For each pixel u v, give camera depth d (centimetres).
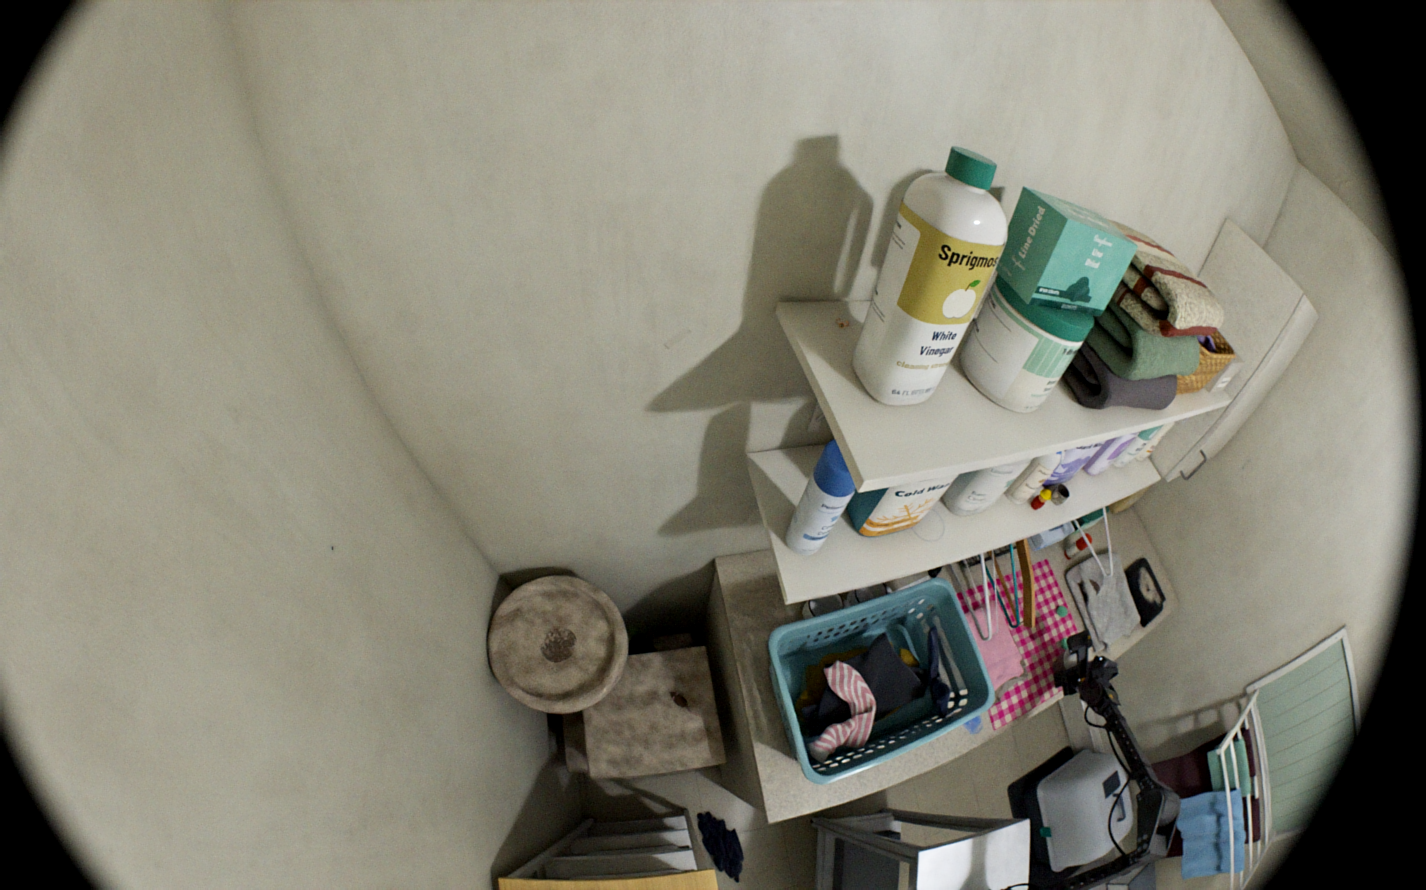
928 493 62.3
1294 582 40.1
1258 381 46.0
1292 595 39.8
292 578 35.2
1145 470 80.2
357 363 53.8
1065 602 102.8
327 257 41.2
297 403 40.1
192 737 15.1
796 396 73.7
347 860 25.2
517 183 41.1
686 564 119.7
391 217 40.2
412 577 63.9
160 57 9.9
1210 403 51.1
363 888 24.6
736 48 33.3
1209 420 61.5
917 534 72.1
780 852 125.4
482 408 65.0
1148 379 41.7
